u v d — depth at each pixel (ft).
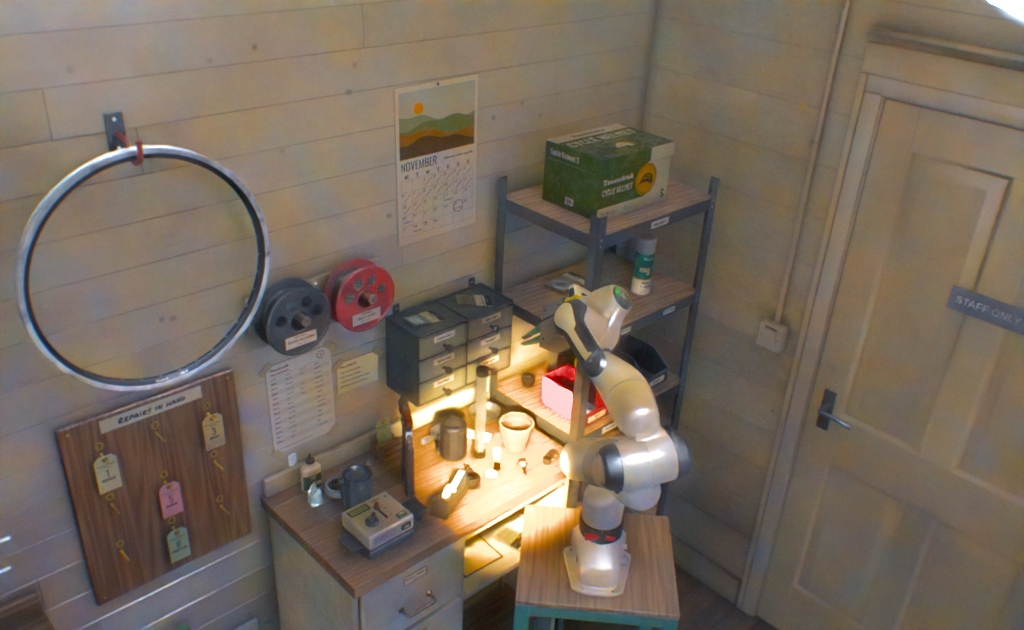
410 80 7.961
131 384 6.829
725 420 10.941
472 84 8.470
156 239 6.878
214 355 7.241
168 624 8.446
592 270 8.530
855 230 8.952
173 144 6.681
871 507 9.805
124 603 7.995
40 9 5.730
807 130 9.003
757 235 9.804
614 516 7.732
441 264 9.114
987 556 8.990
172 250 7.006
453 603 8.871
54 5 5.776
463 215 9.053
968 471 8.885
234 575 8.788
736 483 11.115
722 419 10.972
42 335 6.224
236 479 8.259
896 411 9.235
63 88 6.005
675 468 6.450
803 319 9.628
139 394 7.291
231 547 8.619
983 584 9.104
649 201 9.160
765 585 11.279
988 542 8.914
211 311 7.459
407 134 8.162
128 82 6.283
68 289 6.554
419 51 7.908
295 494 8.673
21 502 6.941
